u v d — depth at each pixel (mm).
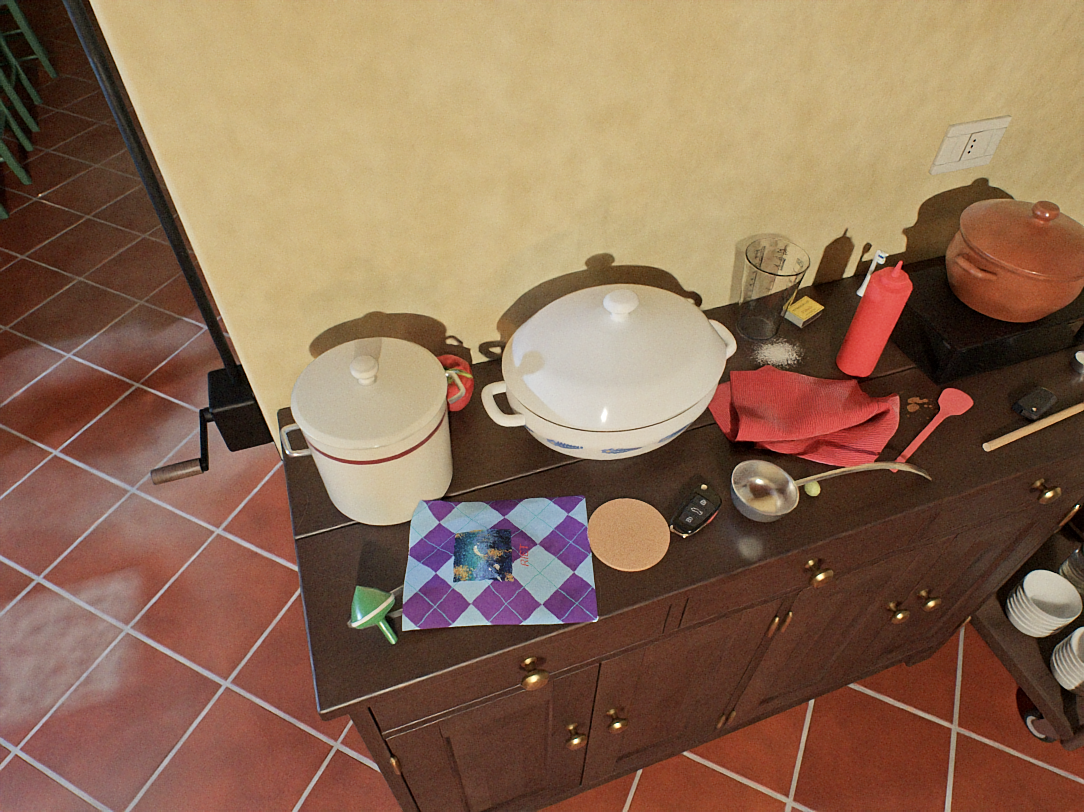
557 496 900
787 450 947
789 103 932
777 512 880
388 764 933
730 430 977
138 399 2206
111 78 720
